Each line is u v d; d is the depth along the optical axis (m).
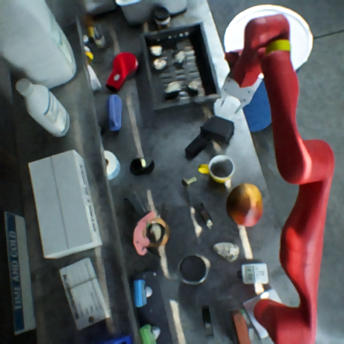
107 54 1.485
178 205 1.268
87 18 1.488
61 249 0.715
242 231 1.220
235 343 1.113
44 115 0.746
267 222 1.220
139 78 1.436
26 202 0.821
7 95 1.106
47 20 0.742
